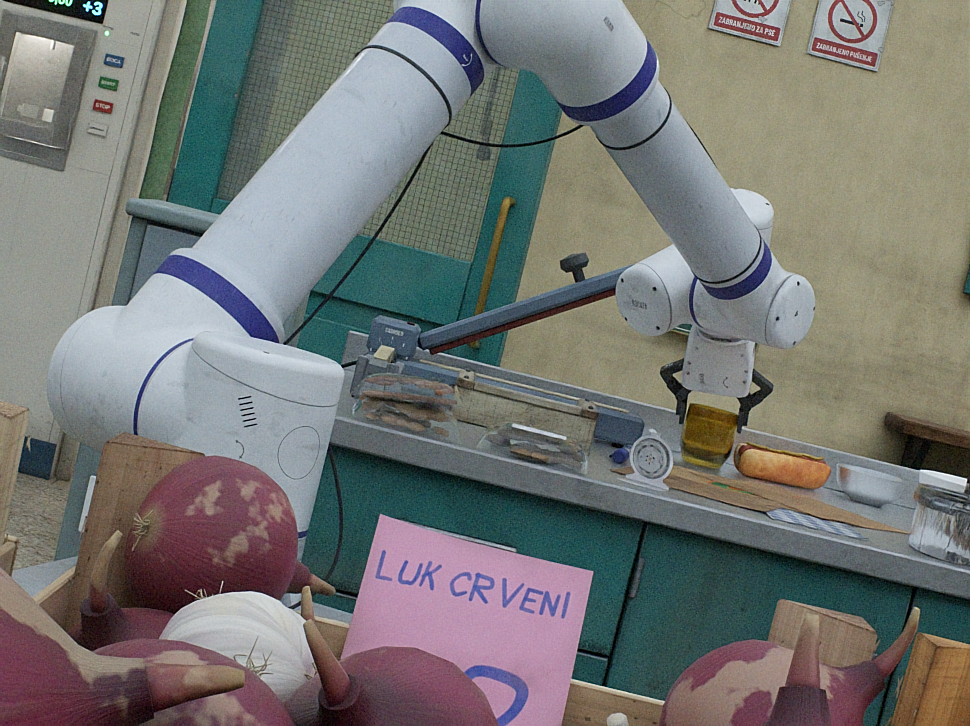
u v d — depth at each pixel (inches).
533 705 29.98
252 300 86.28
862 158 176.07
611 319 176.99
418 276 169.48
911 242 176.36
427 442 99.78
